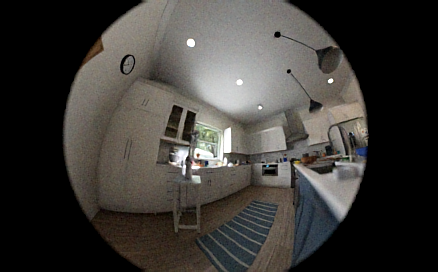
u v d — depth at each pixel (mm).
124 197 460
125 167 607
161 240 297
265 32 497
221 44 870
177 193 1013
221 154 2757
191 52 1009
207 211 1075
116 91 485
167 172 1023
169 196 912
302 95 1486
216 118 2939
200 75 1589
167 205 837
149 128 970
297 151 1973
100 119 347
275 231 407
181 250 255
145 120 937
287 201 965
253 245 311
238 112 3090
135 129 807
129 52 325
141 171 760
